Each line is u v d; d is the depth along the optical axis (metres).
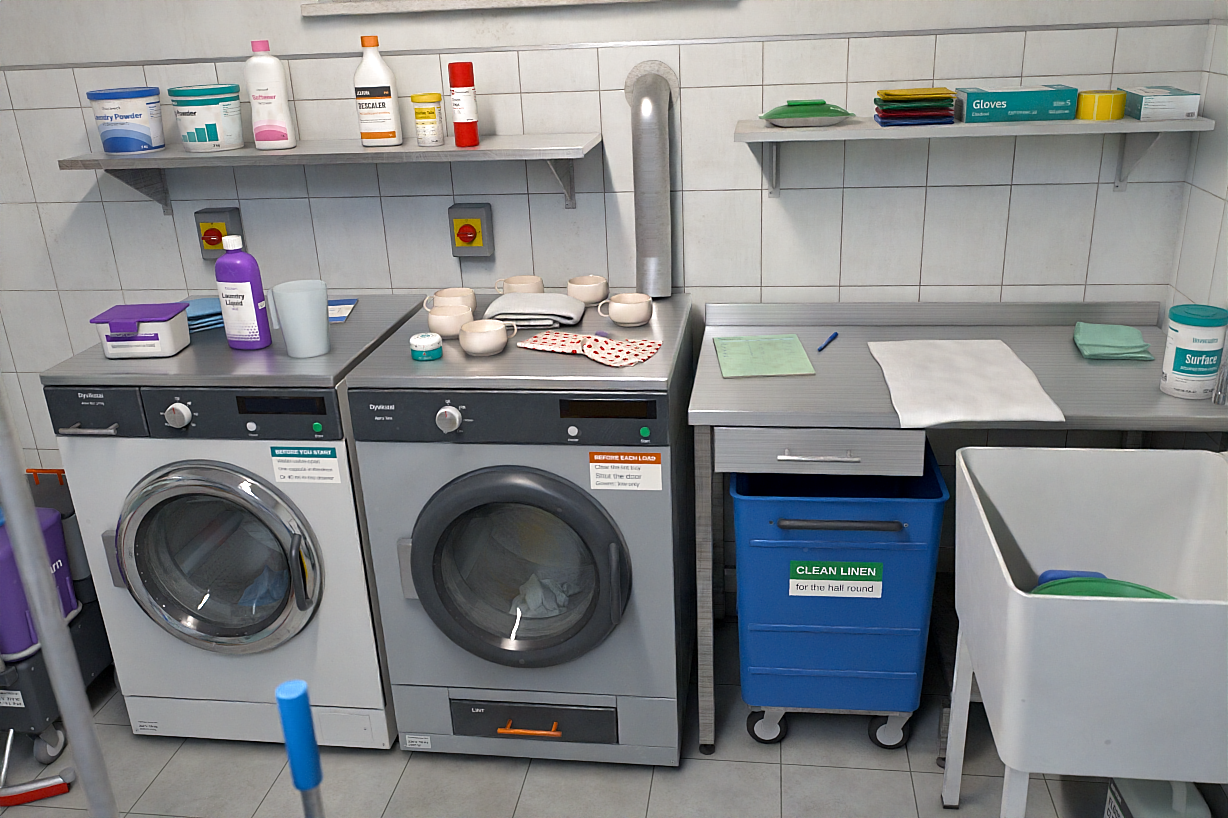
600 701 2.408
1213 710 1.583
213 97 2.531
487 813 2.374
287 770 2.538
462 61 2.604
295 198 2.796
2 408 0.860
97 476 2.366
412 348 2.250
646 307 2.411
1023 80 2.445
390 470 2.256
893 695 2.408
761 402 2.215
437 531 2.243
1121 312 2.589
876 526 2.176
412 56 2.616
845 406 2.173
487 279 2.806
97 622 2.696
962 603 2.032
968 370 2.335
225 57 2.680
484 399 2.156
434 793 2.442
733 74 2.528
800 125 2.362
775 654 2.401
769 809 2.349
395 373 2.182
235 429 2.264
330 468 2.274
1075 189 2.518
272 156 2.469
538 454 2.193
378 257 2.826
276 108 2.524
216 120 2.552
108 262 2.942
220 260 2.308
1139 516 2.045
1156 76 2.403
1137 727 1.615
